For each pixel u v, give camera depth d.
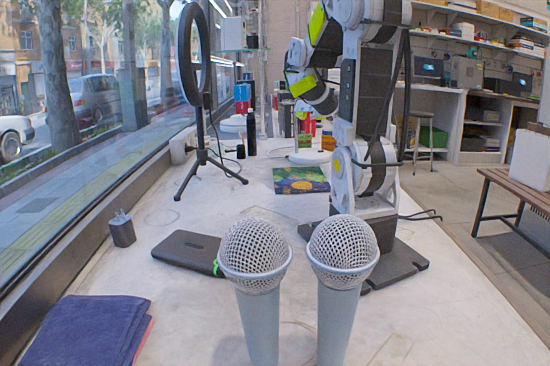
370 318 0.315
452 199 2.335
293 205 0.595
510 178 1.514
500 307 0.302
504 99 3.123
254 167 0.820
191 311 0.326
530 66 3.445
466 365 0.237
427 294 0.343
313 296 0.354
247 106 1.663
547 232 1.535
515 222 1.773
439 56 3.393
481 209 1.679
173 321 0.309
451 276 0.371
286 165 0.832
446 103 3.308
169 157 0.837
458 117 3.105
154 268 0.400
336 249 0.183
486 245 1.665
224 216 0.554
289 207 0.587
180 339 0.285
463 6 2.970
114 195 0.517
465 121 3.146
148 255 0.430
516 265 1.439
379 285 0.354
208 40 0.651
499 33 3.280
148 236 0.482
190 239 0.442
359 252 0.180
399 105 3.601
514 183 1.437
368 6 0.278
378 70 0.339
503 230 1.819
